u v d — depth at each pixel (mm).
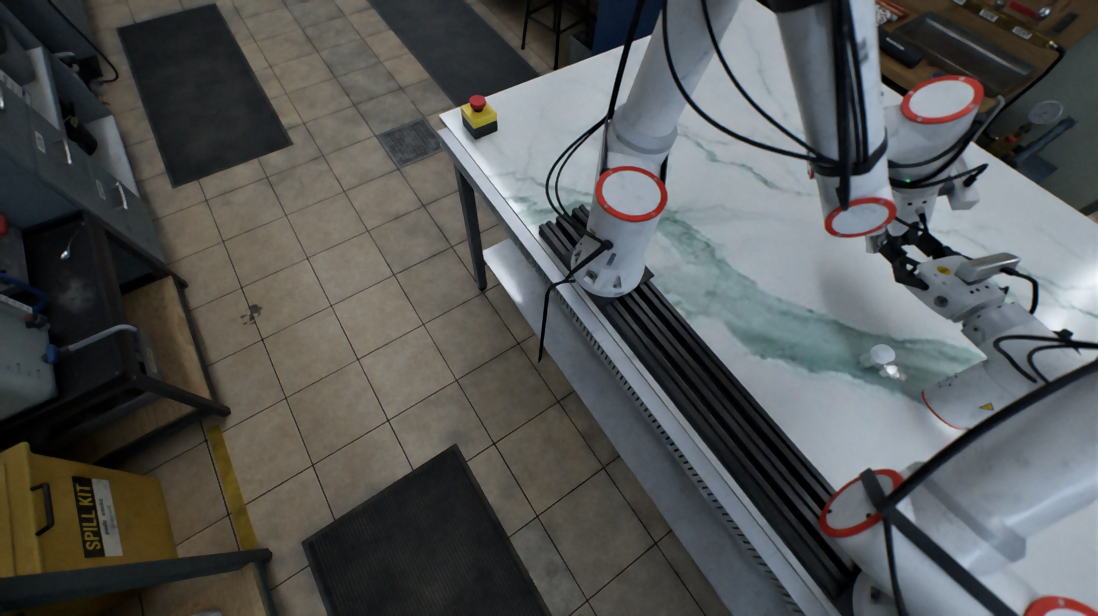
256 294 1813
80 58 2323
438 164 2201
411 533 1414
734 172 1025
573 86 1156
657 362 763
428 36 2710
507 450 1551
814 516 654
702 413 717
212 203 2033
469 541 1408
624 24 1909
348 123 2320
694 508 1270
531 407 1627
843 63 364
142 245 1634
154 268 1666
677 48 544
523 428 1590
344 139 2262
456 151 1030
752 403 729
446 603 1327
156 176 2099
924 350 820
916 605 455
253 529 1407
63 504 1087
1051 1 1266
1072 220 990
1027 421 428
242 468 1492
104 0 2781
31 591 694
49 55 1836
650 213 635
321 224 1997
